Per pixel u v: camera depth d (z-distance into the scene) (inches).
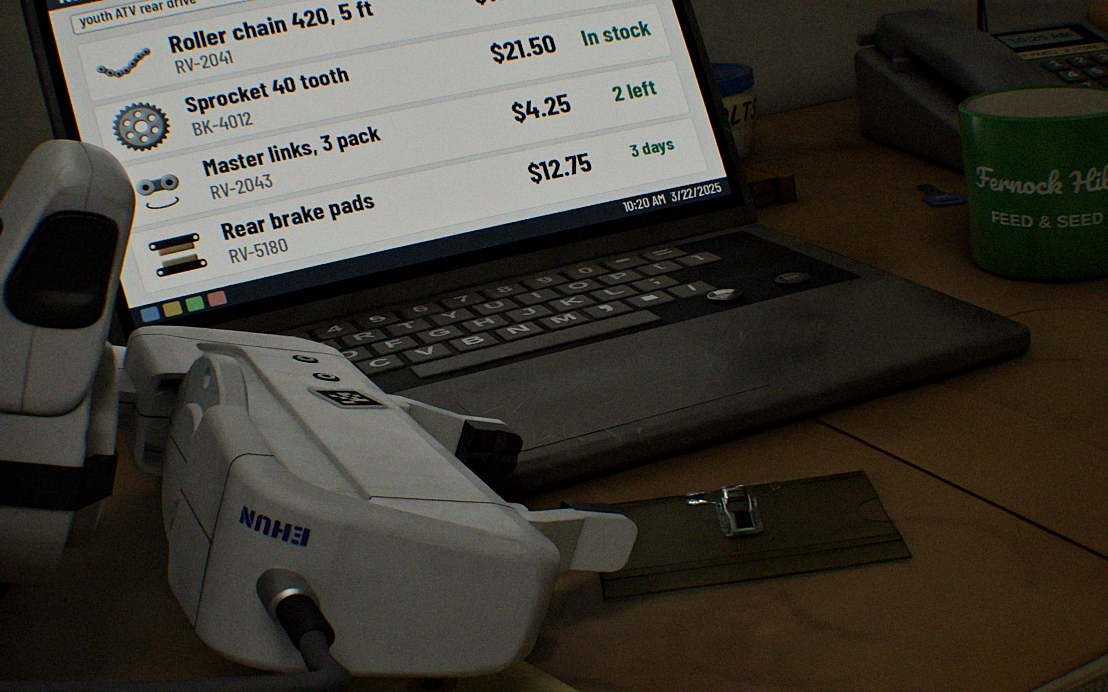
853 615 15.74
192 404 15.09
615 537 15.37
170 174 26.11
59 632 17.59
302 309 26.86
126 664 16.65
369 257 27.22
